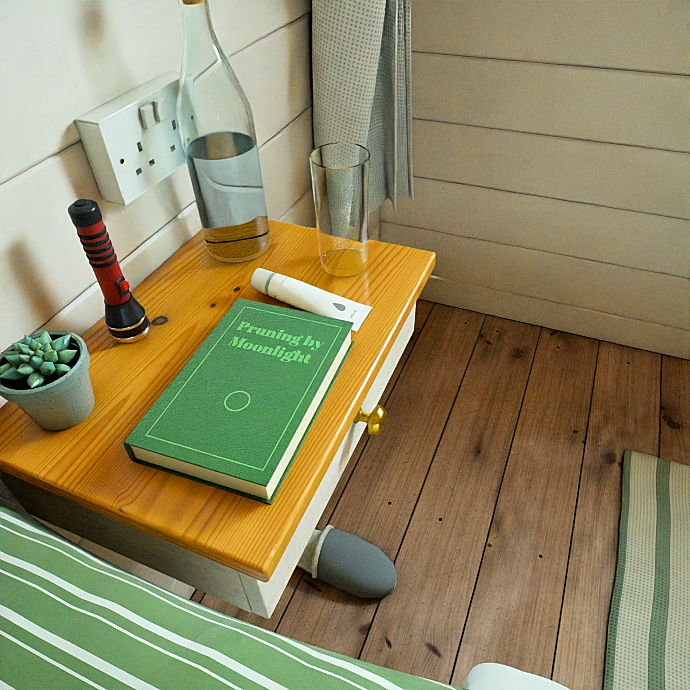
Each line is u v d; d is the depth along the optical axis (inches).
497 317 61.70
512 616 38.64
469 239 57.01
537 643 37.33
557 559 41.48
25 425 20.66
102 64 21.99
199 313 25.10
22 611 13.82
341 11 33.32
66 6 19.99
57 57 20.14
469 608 39.91
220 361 21.21
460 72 47.05
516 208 52.85
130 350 23.46
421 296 64.18
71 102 21.11
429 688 13.75
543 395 53.21
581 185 49.15
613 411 51.55
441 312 62.63
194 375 20.71
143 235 26.55
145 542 20.13
